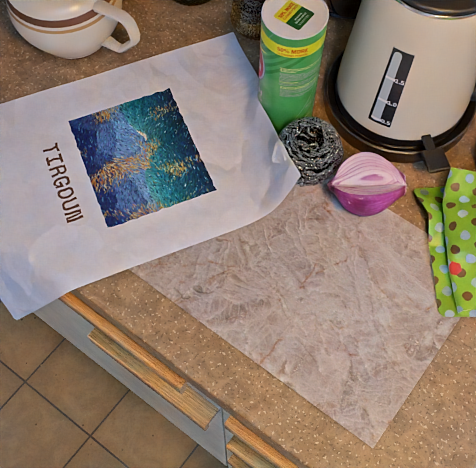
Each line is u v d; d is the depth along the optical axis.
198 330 0.733
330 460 0.676
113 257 0.766
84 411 1.564
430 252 0.768
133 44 0.815
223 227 0.781
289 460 0.721
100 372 1.602
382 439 0.685
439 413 0.696
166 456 1.522
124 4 0.930
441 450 0.680
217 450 1.294
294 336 0.728
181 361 0.719
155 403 1.362
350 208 0.753
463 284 0.731
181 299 0.746
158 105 0.857
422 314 0.739
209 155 0.823
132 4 0.930
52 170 0.817
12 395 1.580
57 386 1.588
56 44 0.826
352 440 0.684
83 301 0.783
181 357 0.721
